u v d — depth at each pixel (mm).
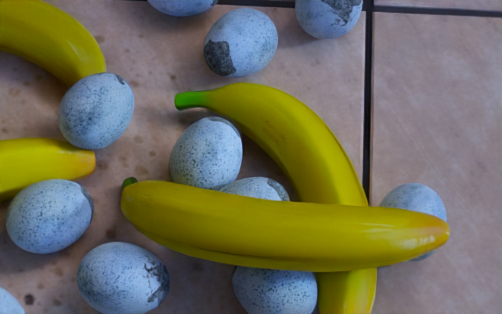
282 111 828
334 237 743
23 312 770
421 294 805
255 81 887
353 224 747
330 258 747
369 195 843
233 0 926
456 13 919
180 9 892
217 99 849
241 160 829
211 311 800
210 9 918
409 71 891
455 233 827
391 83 885
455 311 799
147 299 773
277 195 796
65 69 863
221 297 804
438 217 770
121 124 825
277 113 829
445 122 869
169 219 762
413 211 765
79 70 860
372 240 747
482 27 909
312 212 751
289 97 842
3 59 897
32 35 865
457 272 813
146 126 868
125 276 767
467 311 799
